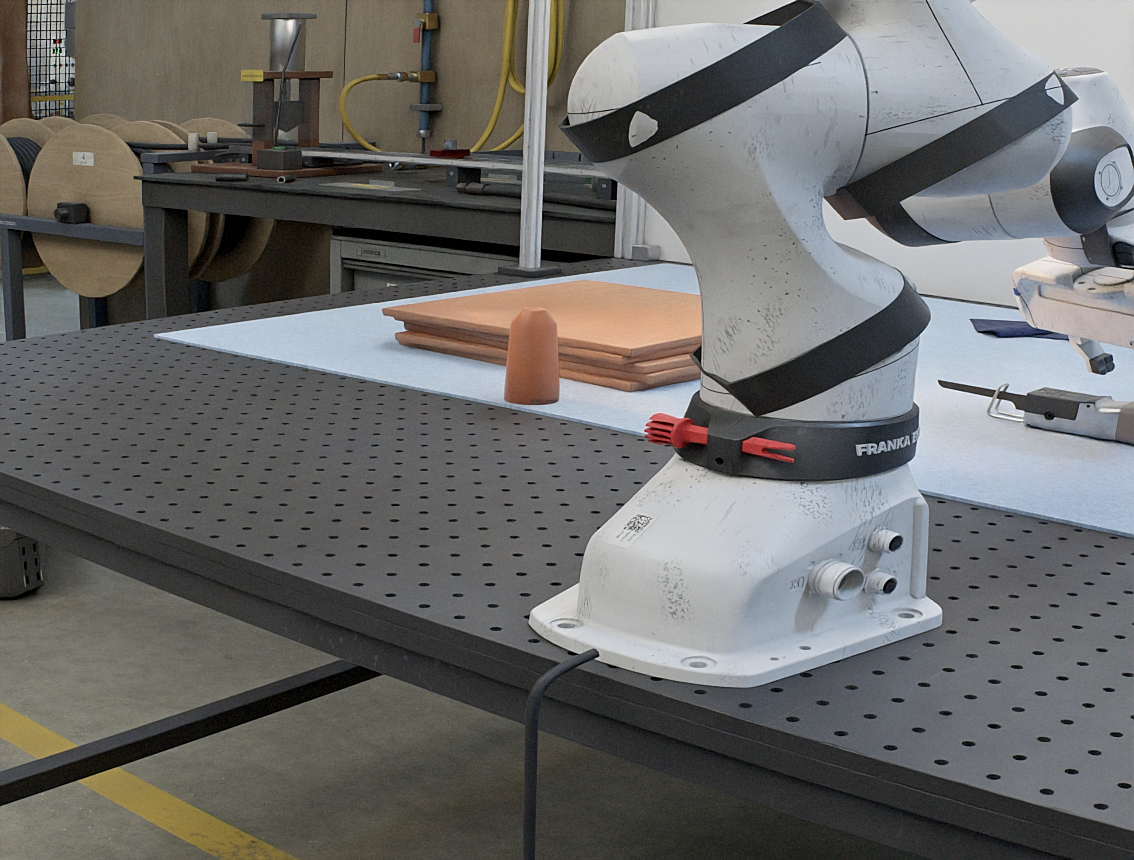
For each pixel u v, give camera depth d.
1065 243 1.097
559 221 2.425
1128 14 1.720
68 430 1.183
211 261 3.603
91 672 2.391
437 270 2.706
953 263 1.968
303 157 3.079
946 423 1.269
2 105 4.242
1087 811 0.601
